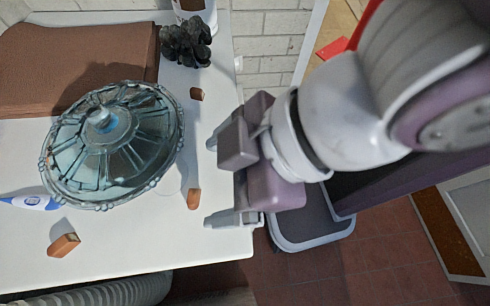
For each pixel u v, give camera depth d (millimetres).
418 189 488
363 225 1109
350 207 748
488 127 72
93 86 348
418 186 480
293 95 142
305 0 565
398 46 78
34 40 396
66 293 374
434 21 68
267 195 129
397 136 88
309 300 935
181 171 307
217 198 290
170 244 259
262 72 772
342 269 1002
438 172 420
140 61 383
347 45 1682
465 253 912
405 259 1038
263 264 995
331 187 863
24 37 392
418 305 948
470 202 889
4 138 318
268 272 980
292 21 612
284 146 118
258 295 934
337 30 1983
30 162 301
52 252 234
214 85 395
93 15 483
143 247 256
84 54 389
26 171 294
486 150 336
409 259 1039
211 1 405
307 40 676
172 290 927
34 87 341
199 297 800
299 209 886
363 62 102
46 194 281
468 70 59
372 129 88
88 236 258
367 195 644
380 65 86
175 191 292
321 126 100
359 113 92
